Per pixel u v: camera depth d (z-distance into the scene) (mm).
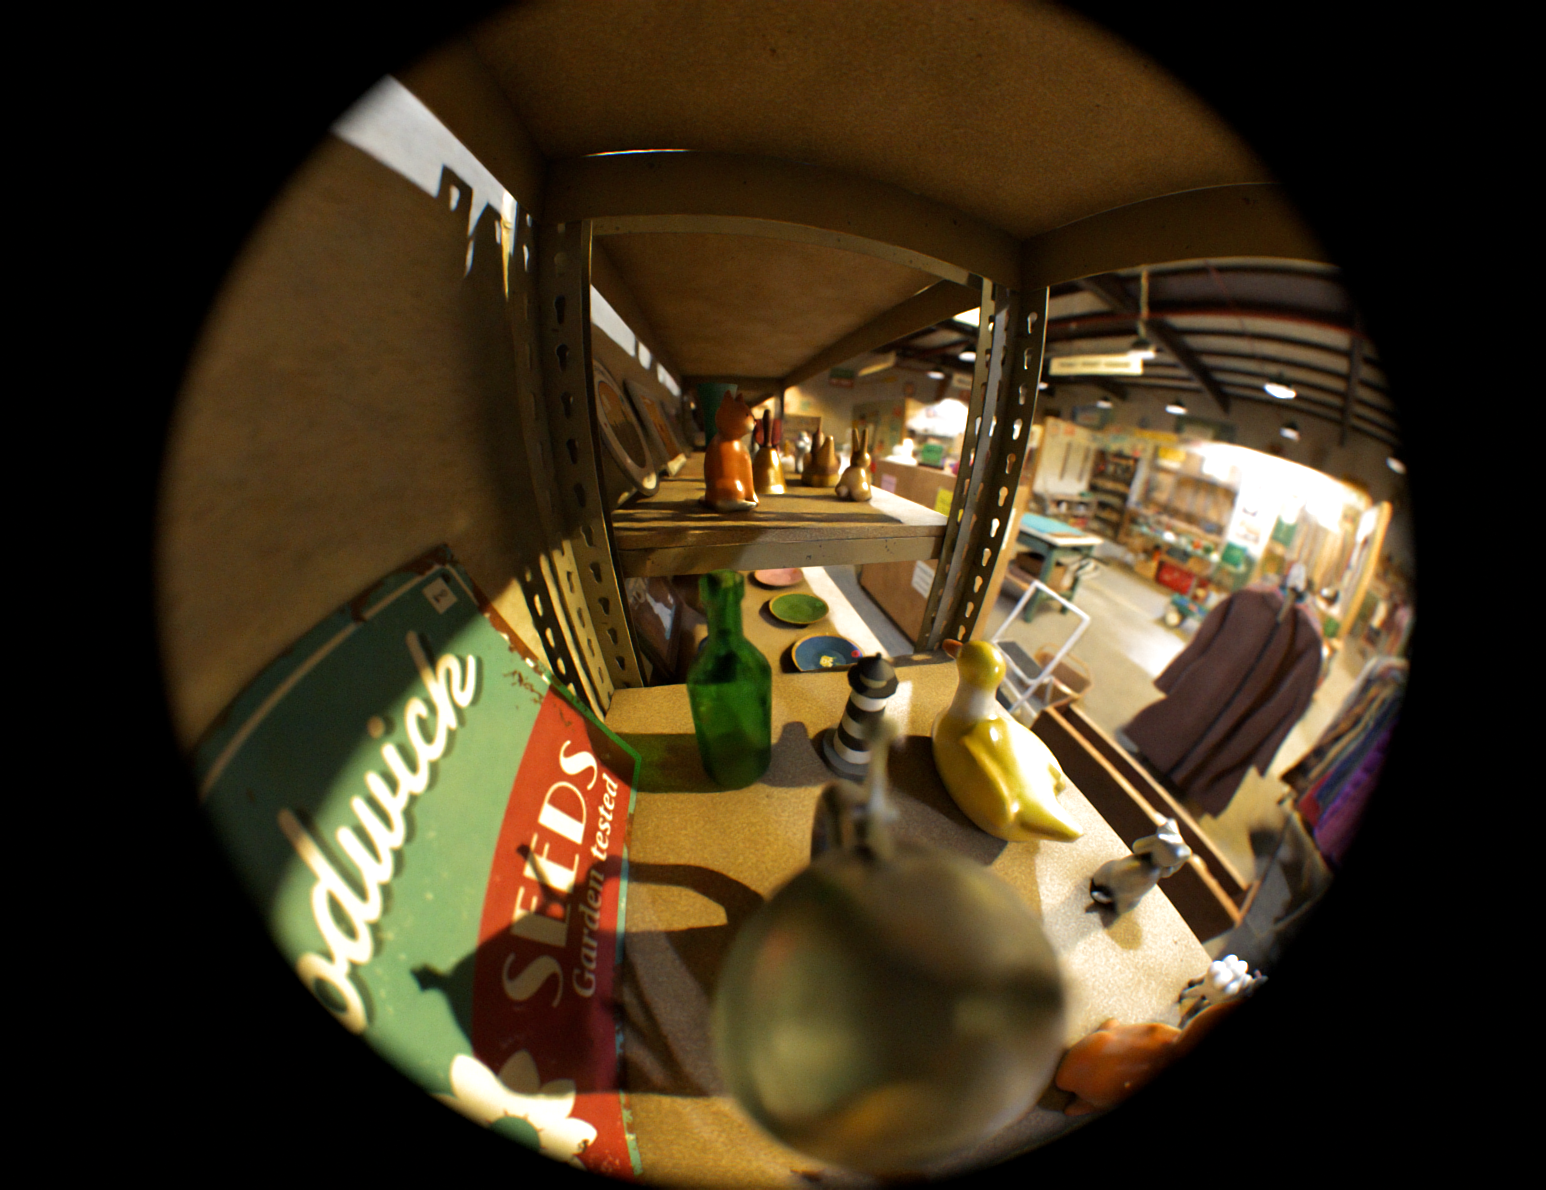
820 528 339
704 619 690
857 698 240
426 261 93
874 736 94
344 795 51
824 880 72
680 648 595
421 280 95
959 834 203
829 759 266
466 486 172
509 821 119
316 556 67
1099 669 2059
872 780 93
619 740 246
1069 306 4105
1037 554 3054
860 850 82
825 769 265
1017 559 2983
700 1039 83
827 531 343
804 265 348
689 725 304
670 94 88
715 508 380
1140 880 105
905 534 366
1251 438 3950
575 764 186
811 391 9804
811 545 345
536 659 197
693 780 249
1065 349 6226
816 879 73
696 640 621
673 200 163
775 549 338
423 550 135
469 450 172
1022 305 244
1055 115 62
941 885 55
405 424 114
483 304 157
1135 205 98
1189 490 4074
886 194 183
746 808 230
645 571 316
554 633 292
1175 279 1926
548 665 272
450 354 138
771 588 835
